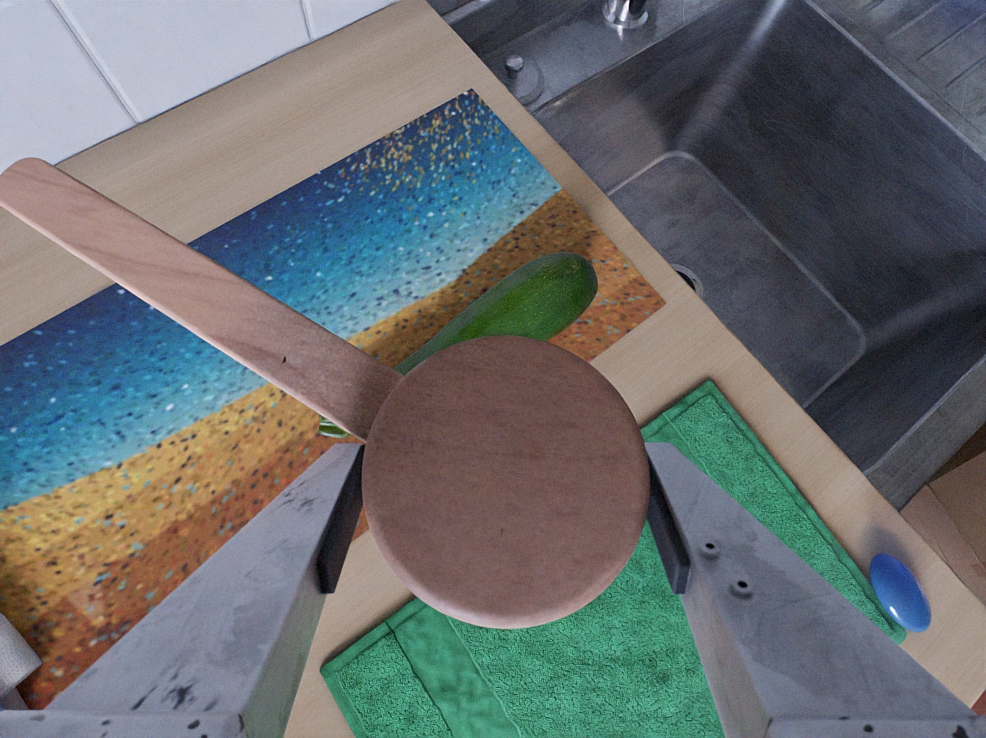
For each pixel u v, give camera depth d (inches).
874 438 21.60
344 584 13.38
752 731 2.55
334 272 15.84
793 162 31.64
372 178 16.91
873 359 31.17
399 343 15.35
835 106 28.19
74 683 2.58
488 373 4.08
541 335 14.22
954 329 26.30
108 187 16.09
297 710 12.49
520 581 3.68
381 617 13.23
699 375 15.89
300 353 4.82
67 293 15.00
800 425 15.68
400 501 3.79
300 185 16.61
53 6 13.30
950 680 13.92
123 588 12.90
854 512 15.04
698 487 3.92
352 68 18.18
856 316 33.93
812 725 2.27
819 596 3.00
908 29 26.85
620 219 17.28
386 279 15.91
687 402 15.43
